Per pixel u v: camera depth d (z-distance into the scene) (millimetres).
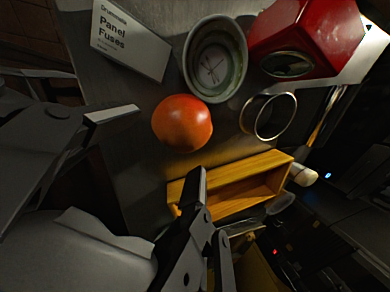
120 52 103
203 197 72
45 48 635
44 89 711
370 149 878
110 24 93
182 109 102
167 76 141
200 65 138
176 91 152
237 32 122
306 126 255
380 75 971
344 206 1031
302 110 233
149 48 108
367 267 682
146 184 216
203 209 64
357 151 953
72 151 427
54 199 1088
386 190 993
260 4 133
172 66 137
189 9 118
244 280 849
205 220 60
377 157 849
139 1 105
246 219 414
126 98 139
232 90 155
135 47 104
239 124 209
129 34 99
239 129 217
